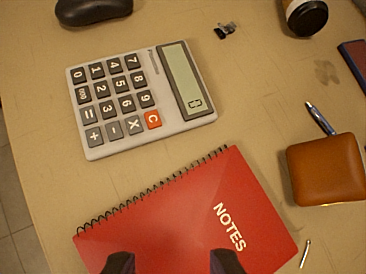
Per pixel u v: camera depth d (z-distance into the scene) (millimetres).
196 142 262
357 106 319
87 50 274
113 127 230
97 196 229
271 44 324
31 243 821
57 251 208
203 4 326
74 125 246
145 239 214
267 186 260
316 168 221
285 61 319
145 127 241
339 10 383
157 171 246
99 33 284
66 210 220
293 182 241
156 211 223
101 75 245
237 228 230
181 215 225
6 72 250
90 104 239
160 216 222
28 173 223
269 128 282
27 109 242
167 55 265
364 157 295
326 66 331
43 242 208
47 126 240
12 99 242
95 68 246
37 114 242
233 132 273
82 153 239
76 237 204
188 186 235
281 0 336
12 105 240
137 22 298
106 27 288
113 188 234
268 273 222
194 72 264
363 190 193
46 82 254
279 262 226
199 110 251
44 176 225
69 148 238
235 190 241
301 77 315
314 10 283
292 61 321
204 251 219
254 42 319
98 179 234
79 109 230
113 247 207
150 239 215
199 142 263
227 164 248
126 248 209
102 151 227
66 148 237
